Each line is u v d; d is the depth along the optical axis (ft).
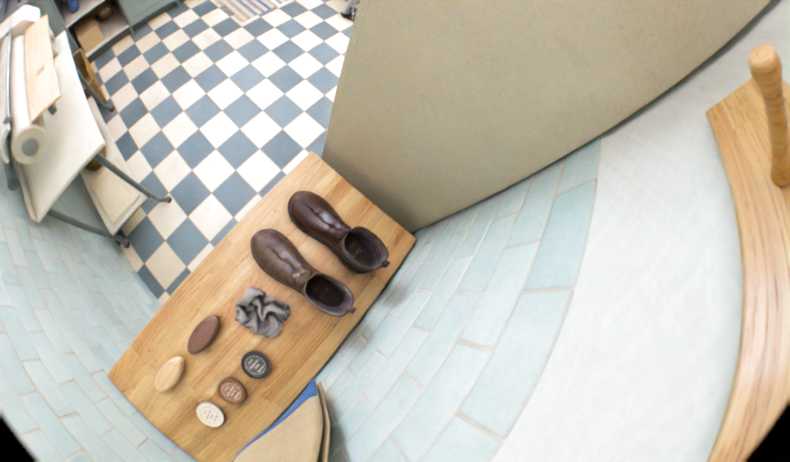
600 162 0.974
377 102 1.864
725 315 0.185
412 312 1.517
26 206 1.184
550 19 0.875
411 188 2.383
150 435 0.836
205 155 4.682
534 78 1.089
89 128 1.997
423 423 0.657
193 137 4.730
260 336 1.800
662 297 0.372
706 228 0.350
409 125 1.830
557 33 0.894
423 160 2.002
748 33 0.322
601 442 0.223
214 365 1.536
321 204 2.327
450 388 0.735
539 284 0.820
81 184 3.178
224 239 2.054
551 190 1.196
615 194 0.773
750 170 0.241
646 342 0.331
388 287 2.309
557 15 0.847
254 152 5.059
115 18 4.652
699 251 0.340
